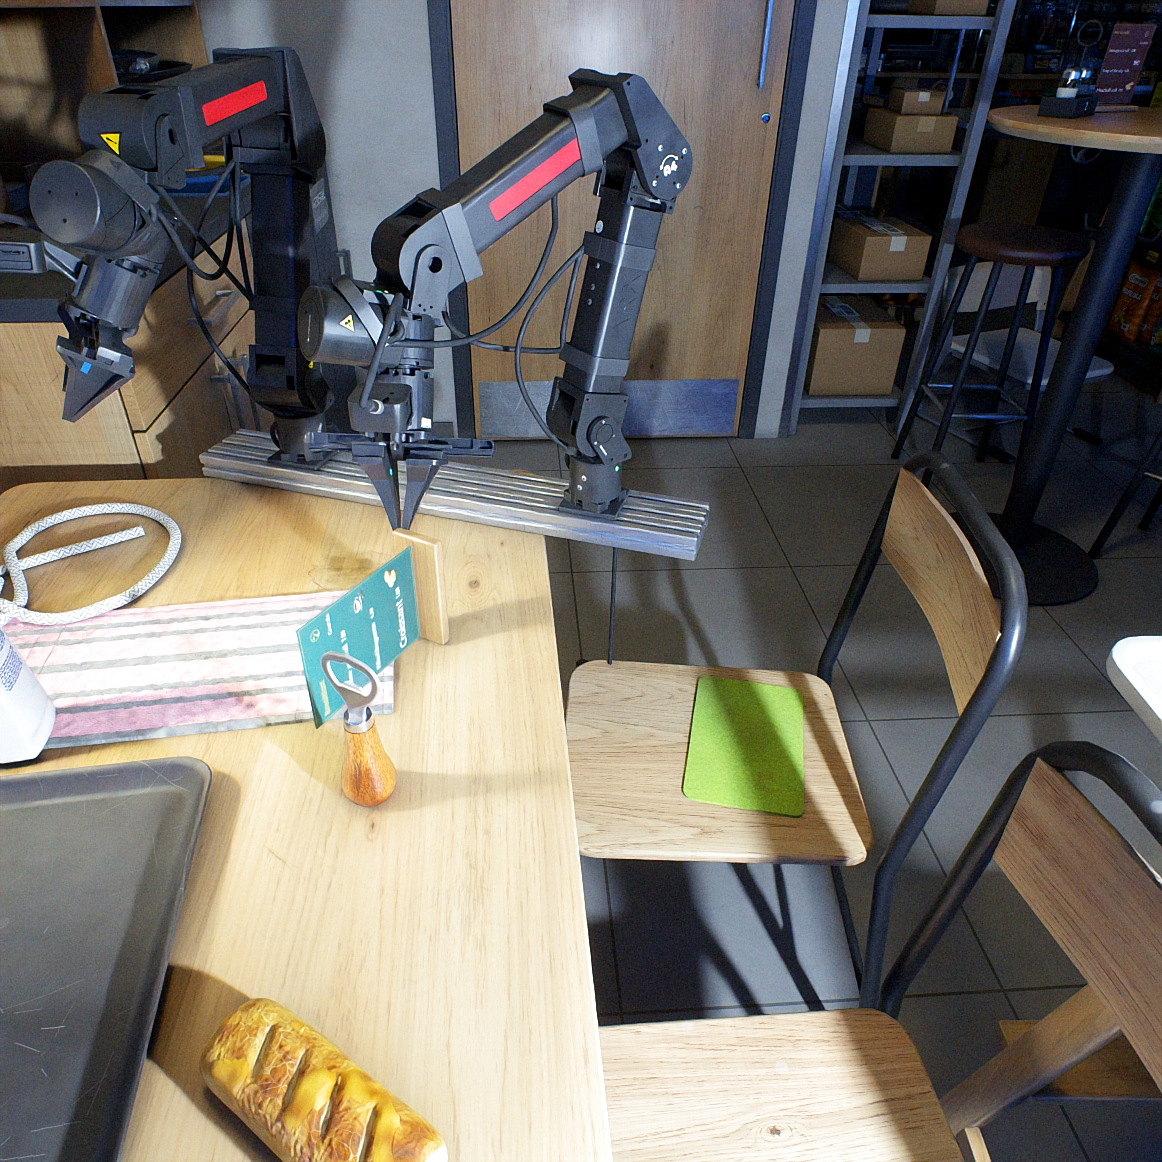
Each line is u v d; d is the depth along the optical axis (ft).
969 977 4.362
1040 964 4.427
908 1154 2.354
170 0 6.544
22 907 1.892
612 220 2.705
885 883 3.112
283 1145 1.437
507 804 2.173
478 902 1.935
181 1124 1.545
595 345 2.840
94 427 3.854
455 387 9.173
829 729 3.738
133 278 2.422
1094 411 10.593
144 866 1.986
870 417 10.333
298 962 1.808
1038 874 2.163
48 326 3.588
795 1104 2.457
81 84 4.922
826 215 8.493
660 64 7.603
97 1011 1.701
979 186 17.831
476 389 9.216
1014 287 9.998
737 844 3.217
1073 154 18.024
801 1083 2.505
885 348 9.561
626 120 2.476
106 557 3.100
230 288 5.099
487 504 3.273
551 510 3.235
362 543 3.207
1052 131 5.324
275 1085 1.487
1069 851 2.047
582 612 6.930
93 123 2.286
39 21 4.740
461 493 3.353
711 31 7.487
